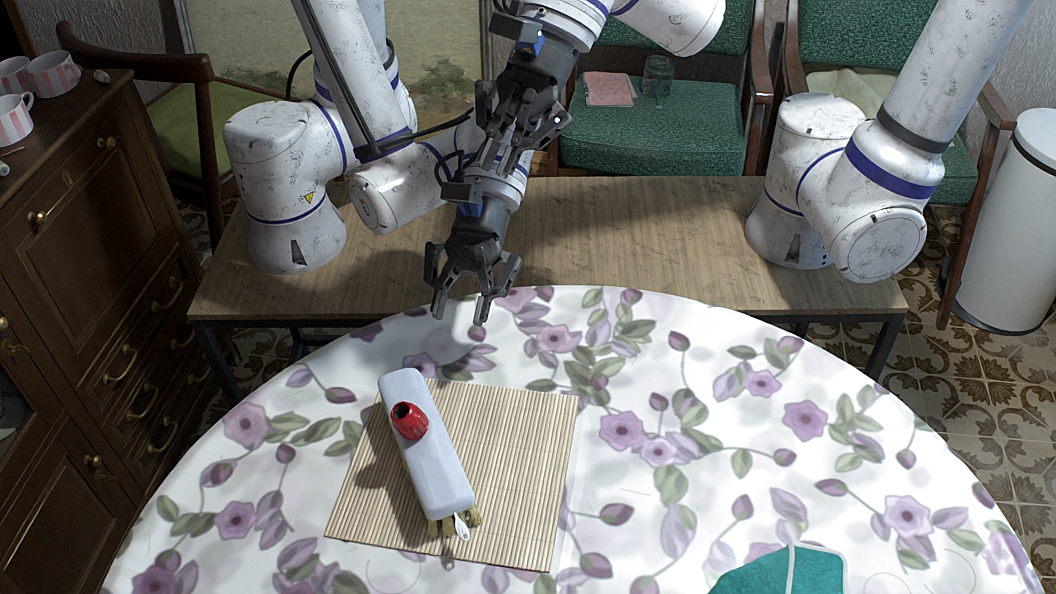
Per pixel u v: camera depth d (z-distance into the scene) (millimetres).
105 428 1581
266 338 2228
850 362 2100
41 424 1380
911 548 906
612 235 1547
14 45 3369
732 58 2404
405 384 1038
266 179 1358
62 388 1436
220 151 2022
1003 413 1949
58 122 1384
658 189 1652
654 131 2082
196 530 953
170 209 1754
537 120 921
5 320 1231
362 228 1585
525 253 1515
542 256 1507
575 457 1025
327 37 1045
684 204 1613
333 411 1090
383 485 996
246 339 2227
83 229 1462
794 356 1131
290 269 1480
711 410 1073
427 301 1427
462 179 1001
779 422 1054
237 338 2231
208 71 1731
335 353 1155
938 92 1048
